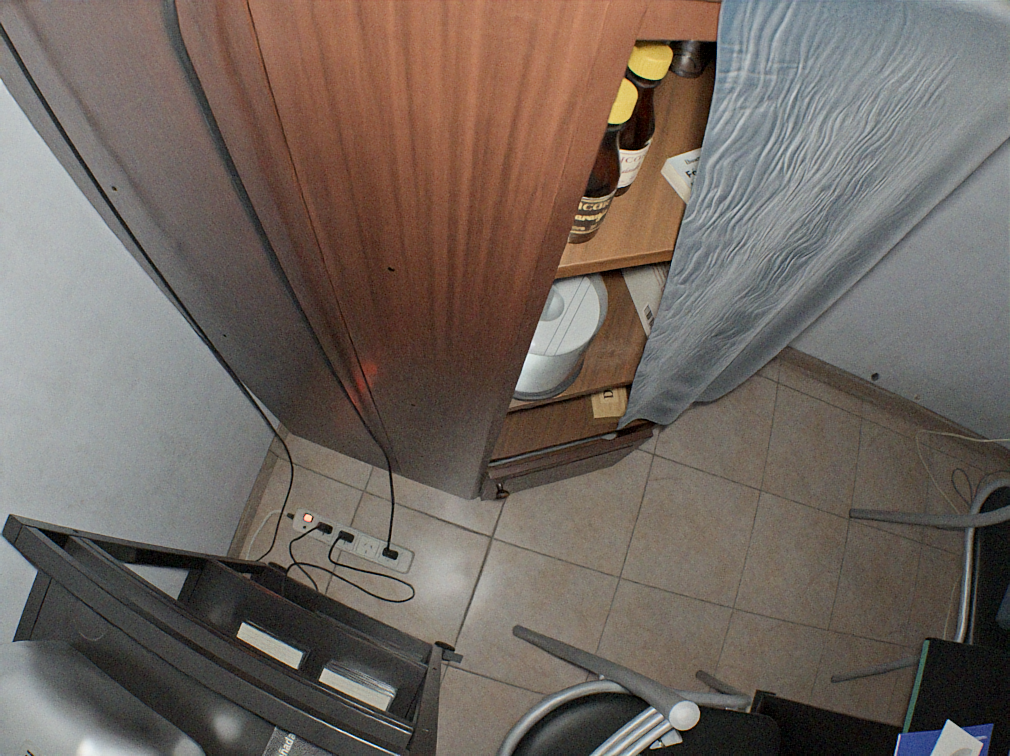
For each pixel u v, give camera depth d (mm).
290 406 1013
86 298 523
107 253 534
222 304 612
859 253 426
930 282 989
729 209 312
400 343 541
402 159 291
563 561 1278
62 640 419
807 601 1275
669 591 1269
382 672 786
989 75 206
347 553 1243
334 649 791
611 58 198
